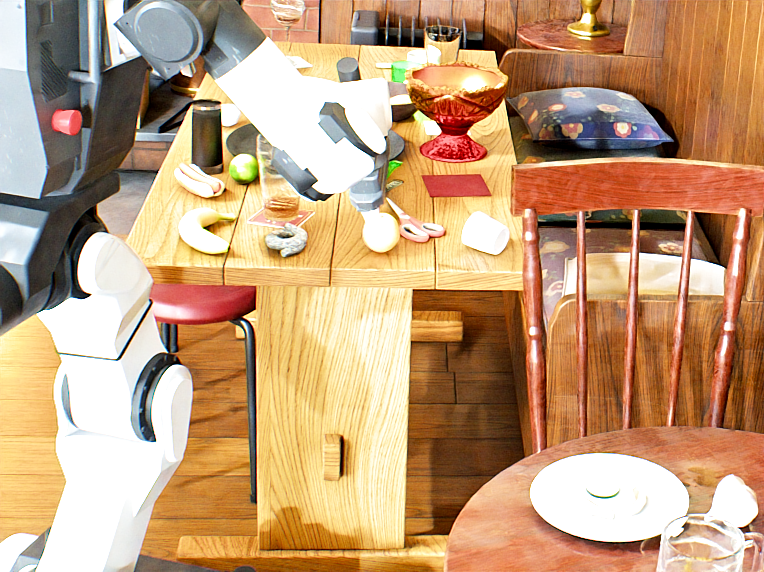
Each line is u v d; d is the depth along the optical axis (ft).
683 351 8.761
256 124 6.283
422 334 12.538
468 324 12.972
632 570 5.573
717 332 8.758
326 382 8.838
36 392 11.082
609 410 8.805
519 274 8.184
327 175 6.471
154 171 15.601
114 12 6.080
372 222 7.930
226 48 6.100
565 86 13.889
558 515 5.836
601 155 12.783
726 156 11.090
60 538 7.231
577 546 5.692
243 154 9.029
